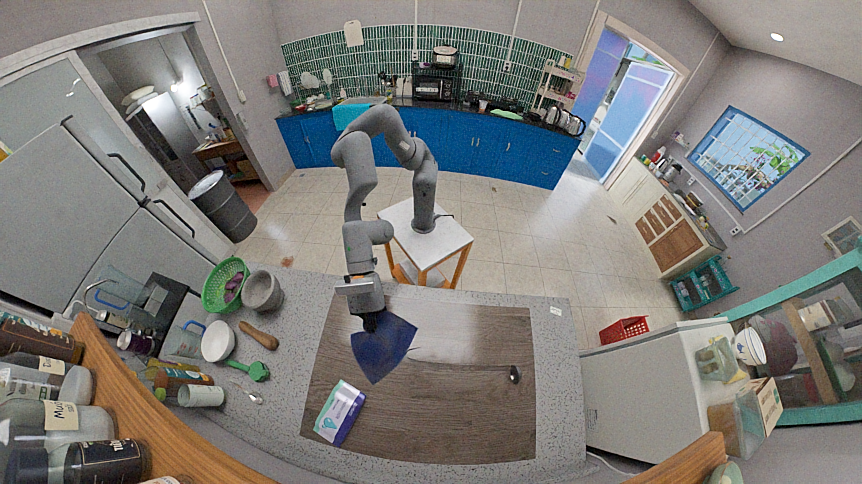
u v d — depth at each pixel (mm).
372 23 1314
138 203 394
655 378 272
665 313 1429
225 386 400
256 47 1090
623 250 1932
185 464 52
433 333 576
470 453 384
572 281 1639
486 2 1067
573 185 2649
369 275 479
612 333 1307
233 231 1575
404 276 1431
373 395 465
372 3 1123
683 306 1379
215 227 1329
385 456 373
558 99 1643
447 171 2487
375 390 473
